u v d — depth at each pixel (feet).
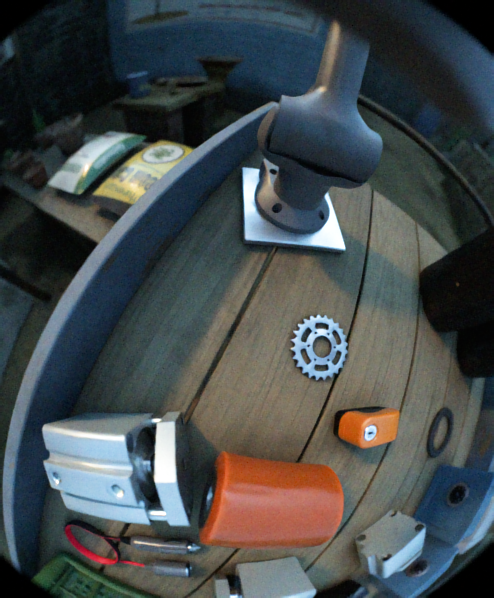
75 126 1.714
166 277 0.701
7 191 3.516
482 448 0.467
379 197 1.062
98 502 0.242
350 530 0.430
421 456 0.567
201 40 3.115
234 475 0.352
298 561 0.364
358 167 0.499
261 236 0.759
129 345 0.609
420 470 0.539
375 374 0.684
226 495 0.301
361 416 0.493
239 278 0.735
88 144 1.747
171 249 0.738
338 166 0.524
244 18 2.145
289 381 0.640
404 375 0.697
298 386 0.638
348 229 0.898
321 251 0.825
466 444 0.584
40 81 2.004
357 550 0.369
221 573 0.319
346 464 0.555
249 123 0.729
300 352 0.676
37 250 3.109
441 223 5.624
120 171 1.638
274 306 0.717
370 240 0.907
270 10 1.717
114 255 0.461
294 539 0.243
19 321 2.475
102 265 0.434
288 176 0.640
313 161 0.541
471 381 0.743
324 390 0.642
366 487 0.518
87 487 0.236
